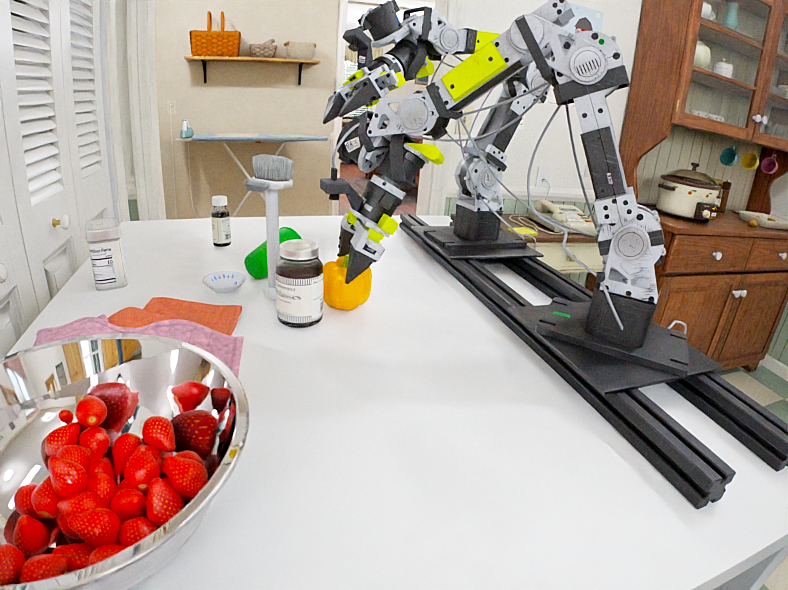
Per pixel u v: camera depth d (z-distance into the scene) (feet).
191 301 2.292
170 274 2.737
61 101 3.028
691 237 5.539
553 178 6.284
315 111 12.659
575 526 1.231
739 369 7.693
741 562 1.092
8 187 2.320
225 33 10.401
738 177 7.239
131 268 2.784
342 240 2.488
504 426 1.647
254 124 12.337
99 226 2.377
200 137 10.837
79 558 0.886
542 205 5.835
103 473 1.154
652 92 5.571
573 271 5.672
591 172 1.762
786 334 7.398
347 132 2.158
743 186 7.369
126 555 0.687
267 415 1.608
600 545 1.167
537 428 1.645
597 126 1.700
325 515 1.228
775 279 6.573
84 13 3.305
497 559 1.126
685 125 5.382
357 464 1.424
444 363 2.028
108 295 2.397
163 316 2.006
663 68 5.325
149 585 0.959
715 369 1.825
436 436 1.576
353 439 1.532
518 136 5.869
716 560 1.095
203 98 11.646
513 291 2.526
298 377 1.845
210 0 10.613
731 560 1.090
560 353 1.880
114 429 1.338
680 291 5.935
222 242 3.252
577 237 5.377
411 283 2.877
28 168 2.642
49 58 2.769
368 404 1.718
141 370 1.363
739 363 7.224
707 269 5.897
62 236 3.163
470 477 1.403
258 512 1.214
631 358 1.840
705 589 1.078
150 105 4.508
